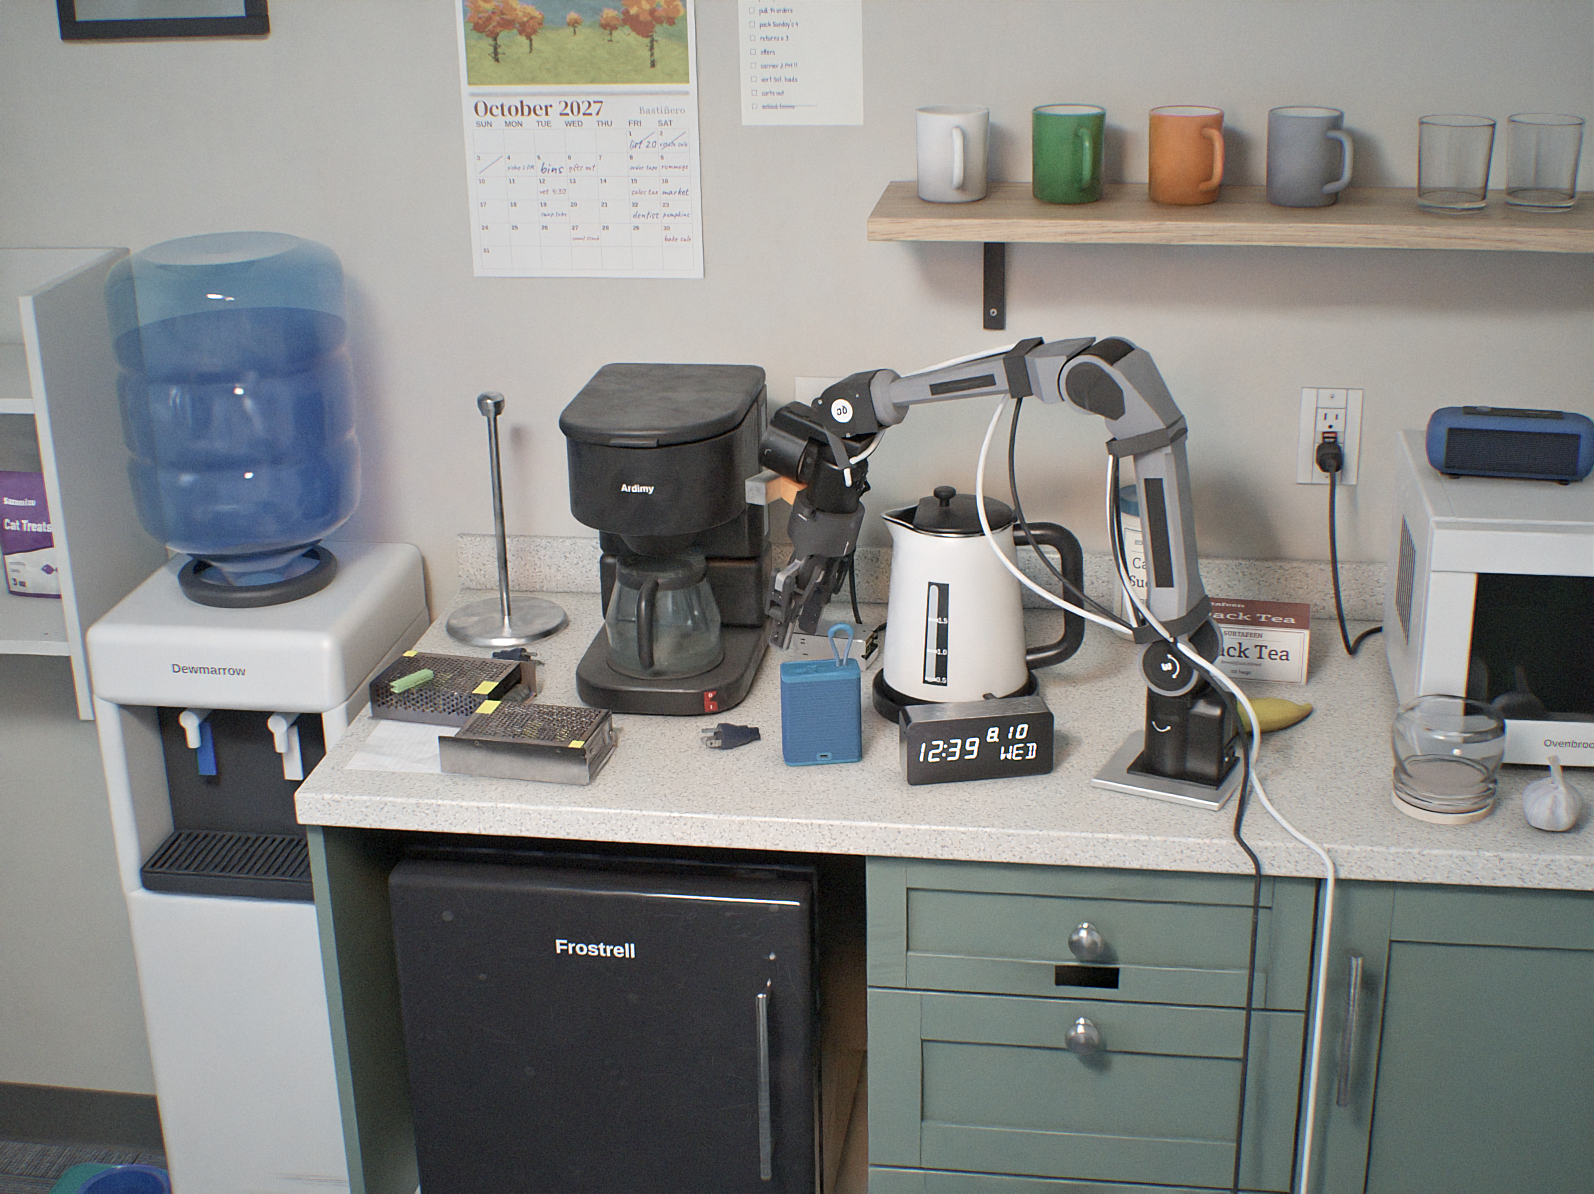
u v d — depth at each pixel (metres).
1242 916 2.120
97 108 2.608
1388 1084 2.162
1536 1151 2.163
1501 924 2.070
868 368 2.573
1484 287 2.421
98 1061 3.141
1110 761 2.210
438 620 2.646
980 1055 2.225
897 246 2.514
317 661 2.427
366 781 2.231
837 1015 2.486
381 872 2.434
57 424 2.498
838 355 2.573
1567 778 2.163
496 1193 2.411
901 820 2.119
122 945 3.057
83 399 2.559
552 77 2.501
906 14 2.415
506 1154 2.388
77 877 3.027
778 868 2.275
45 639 2.595
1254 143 2.405
